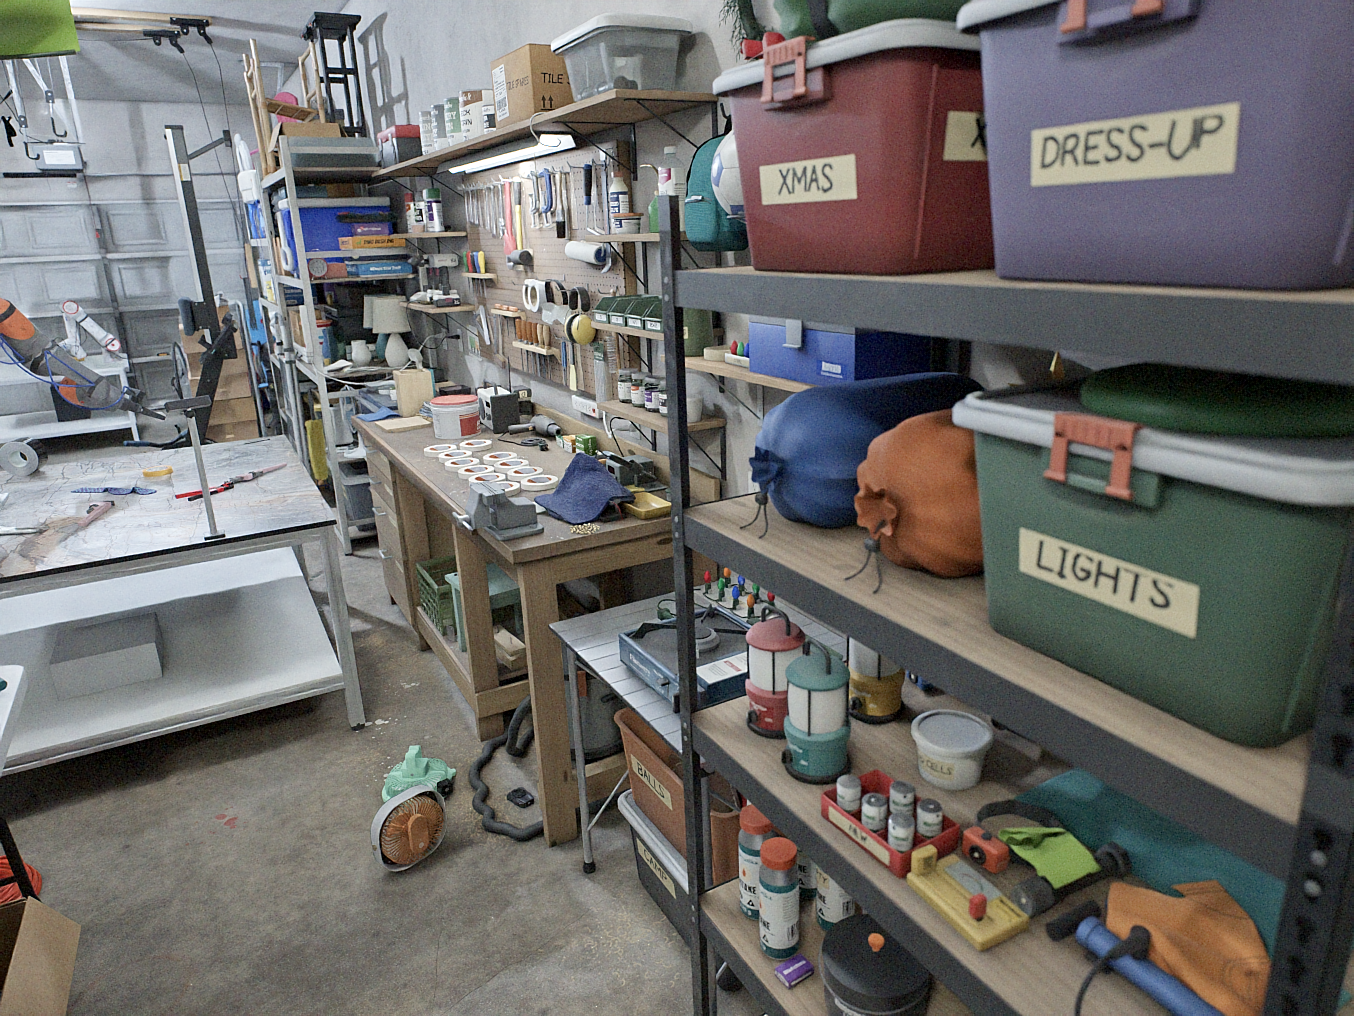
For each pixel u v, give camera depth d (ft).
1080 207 2.621
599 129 9.058
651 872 7.491
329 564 9.881
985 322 2.732
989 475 3.069
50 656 10.930
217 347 17.886
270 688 9.941
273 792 9.375
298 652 10.785
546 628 7.792
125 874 8.232
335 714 10.869
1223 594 2.419
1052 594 2.957
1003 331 2.678
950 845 3.950
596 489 8.154
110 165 29.444
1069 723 2.721
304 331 15.064
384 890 7.906
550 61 8.466
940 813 3.924
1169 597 2.567
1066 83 2.558
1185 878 3.705
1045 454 2.778
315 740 10.320
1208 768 2.420
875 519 3.729
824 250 3.682
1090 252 2.630
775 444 4.348
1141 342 2.301
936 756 4.358
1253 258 2.234
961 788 4.392
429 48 13.928
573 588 12.512
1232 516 2.340
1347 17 1.953
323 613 13.825
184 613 12.056
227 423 20.262
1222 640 2.457
